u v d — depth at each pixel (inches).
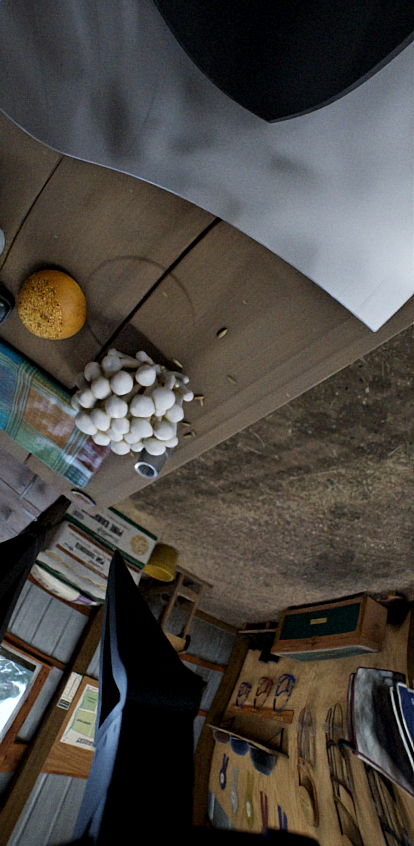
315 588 97.11
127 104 5.87
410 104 4.78
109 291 11.09
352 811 67.32
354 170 5.74
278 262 8.92
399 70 4.64
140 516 94.99
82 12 5.38
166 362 12.44
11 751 70.27
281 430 59.70
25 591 100.61
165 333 11.63
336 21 4.40
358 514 68.35
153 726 2.21
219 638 140.59
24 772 67.60
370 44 4.42
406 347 42.52
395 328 8.98
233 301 10.15
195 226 8.85
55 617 102.23
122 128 6.30
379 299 8.02
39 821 71.46
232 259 9.26
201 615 139.92
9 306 12.13
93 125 6.35
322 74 4.63
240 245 8.90
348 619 87.35
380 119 4.94
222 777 88.62
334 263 7.83
